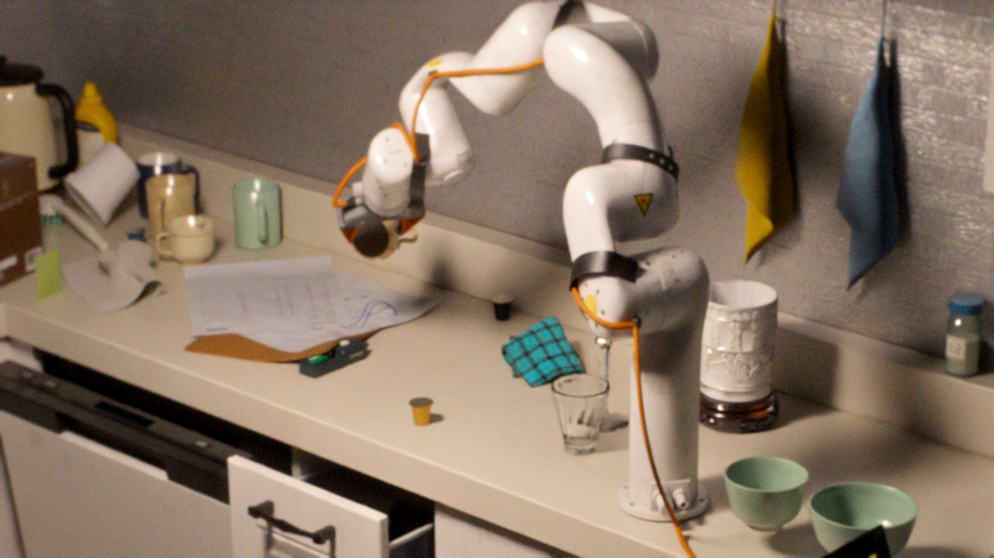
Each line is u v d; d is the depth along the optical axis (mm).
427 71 3335
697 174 3626
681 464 3118
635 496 3148
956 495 3211
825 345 3469
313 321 3801
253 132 4282
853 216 3357
